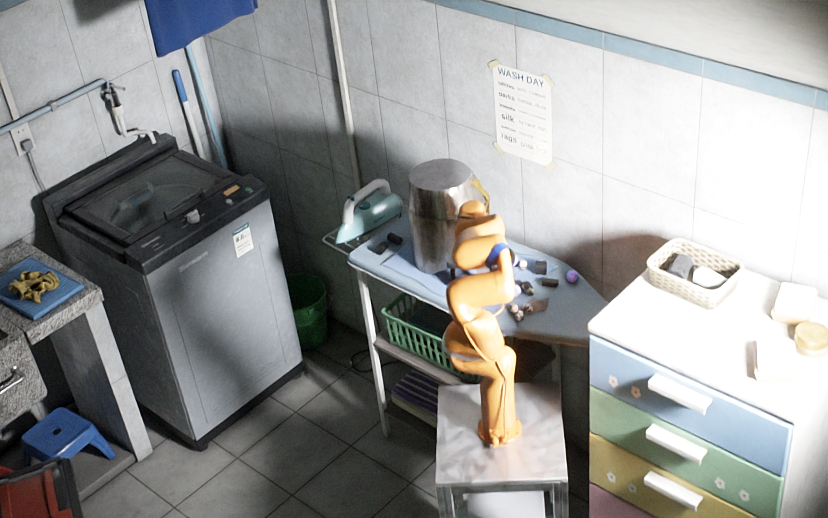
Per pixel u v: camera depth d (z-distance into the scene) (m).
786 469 2.672
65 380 4.357
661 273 2.907
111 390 3.918
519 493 3.507
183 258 3.718
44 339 4.210
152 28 3.497
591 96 3.083
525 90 3.244
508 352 2.984
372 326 3.796
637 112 3.000
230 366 4.080
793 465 2.687
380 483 3.932
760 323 2.817
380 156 3.894
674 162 3.001
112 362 3.861
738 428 2.691
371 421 4.187
